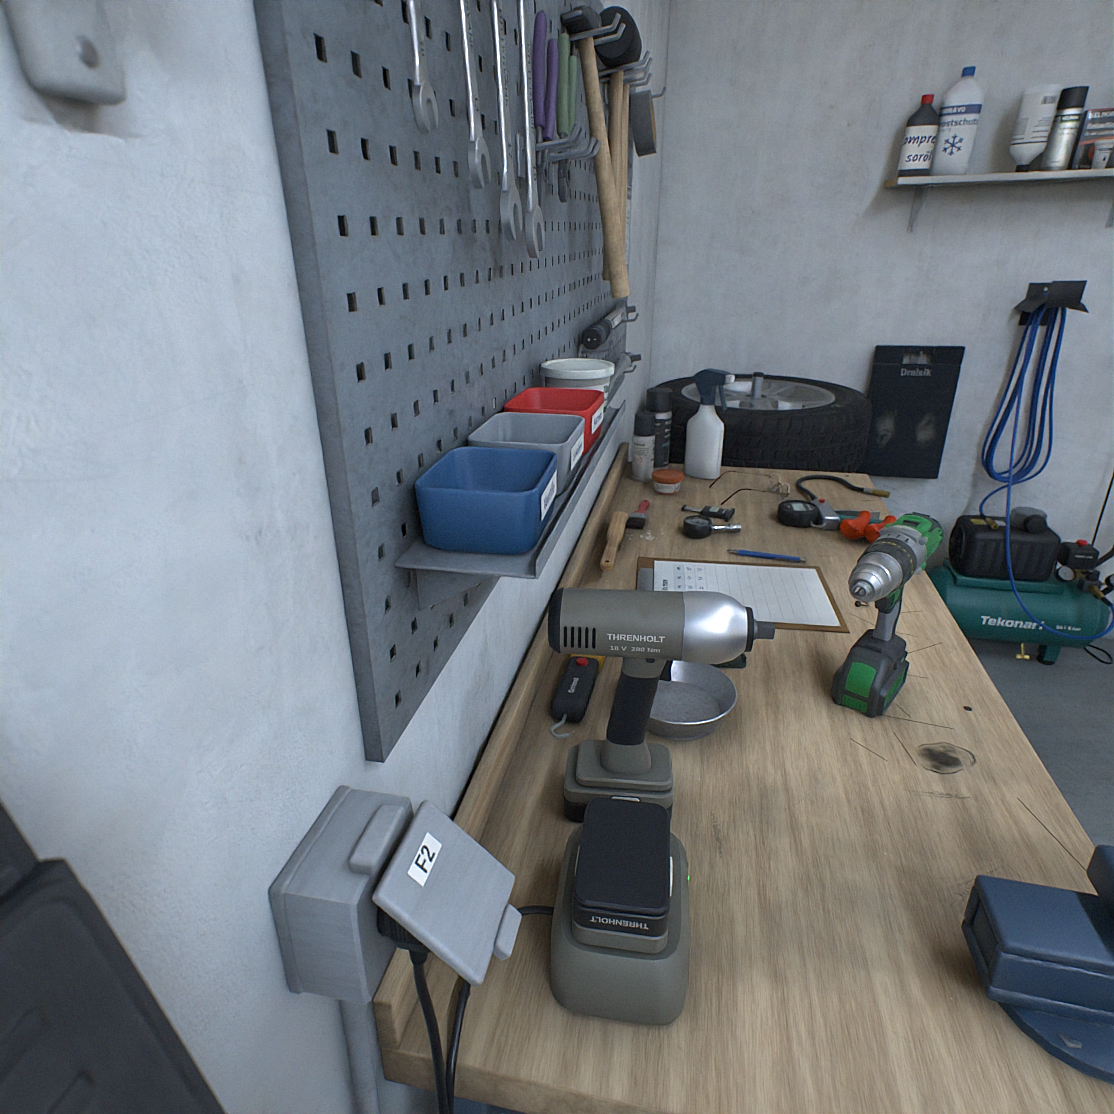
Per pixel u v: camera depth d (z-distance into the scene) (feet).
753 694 3.069
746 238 8.019
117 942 0.714
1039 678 8.232
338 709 1.483
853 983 1.916
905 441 8.306
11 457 0.747
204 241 0.995
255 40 1.074
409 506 1.643
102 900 0.916
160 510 0.951
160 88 0.905
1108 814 6.373
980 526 7.932
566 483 1.948
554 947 1.816
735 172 7.791
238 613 1.130
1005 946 1.749
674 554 4.385
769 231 7.947
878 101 7.309
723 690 2.978
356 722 1.571
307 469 1.292
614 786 2.347
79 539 0.833
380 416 1.460
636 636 2.112
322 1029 1.545
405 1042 1.782
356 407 1.357
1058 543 7.701
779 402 7.357
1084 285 7.157
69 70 0.739
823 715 2.939
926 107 6.983
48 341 0.778
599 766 2.398
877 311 8.048
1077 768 6.894
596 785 2.353
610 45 3.148
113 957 0.709
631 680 2.235
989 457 8.114
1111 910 1.799
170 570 0.978
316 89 1.154
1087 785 6.691
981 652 8.722
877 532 4.387
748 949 1.999
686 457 5.745
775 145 7.624
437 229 1.680
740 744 2.774
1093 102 7.003
